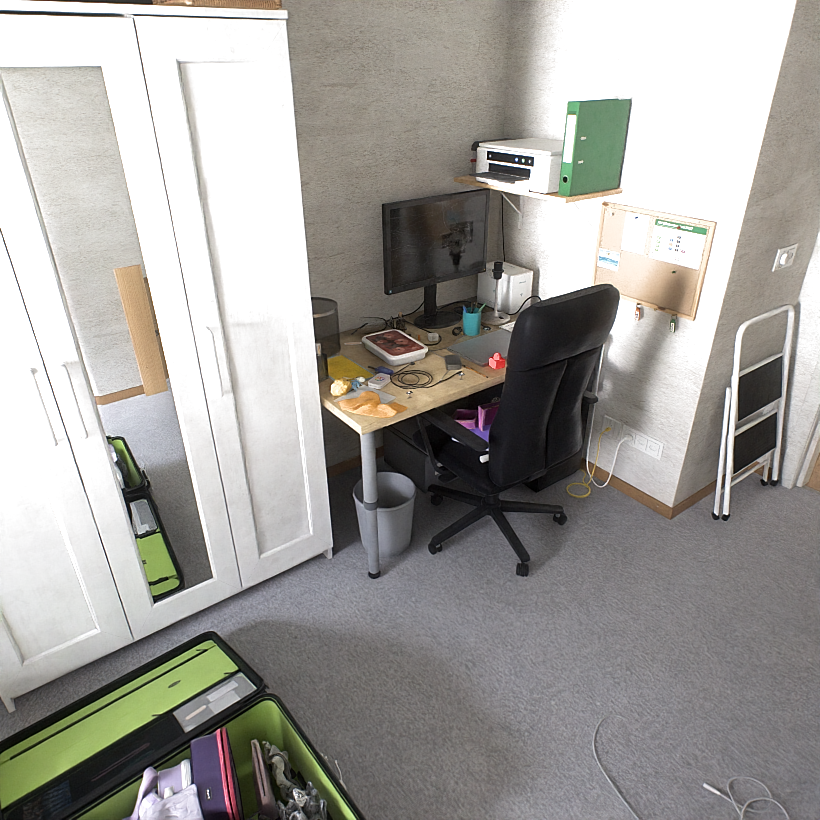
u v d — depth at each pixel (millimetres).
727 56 2010
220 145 1657
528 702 1963
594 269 2659
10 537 1728
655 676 2041
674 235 2323
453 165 2770
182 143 1593
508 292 2868
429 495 2910
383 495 2657
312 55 2218
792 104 2025
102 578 1938
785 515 2756
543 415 2120
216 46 1553
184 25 1495
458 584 2411
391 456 3084
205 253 1737
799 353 2720
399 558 2541
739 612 2274
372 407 2114
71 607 1922
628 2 2219
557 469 2893
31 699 1990
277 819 1527
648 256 2437
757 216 2173
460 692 1997
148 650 2153
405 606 2316
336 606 2319
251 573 2295
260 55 1623
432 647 2152
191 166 1627
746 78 1984
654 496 2779
